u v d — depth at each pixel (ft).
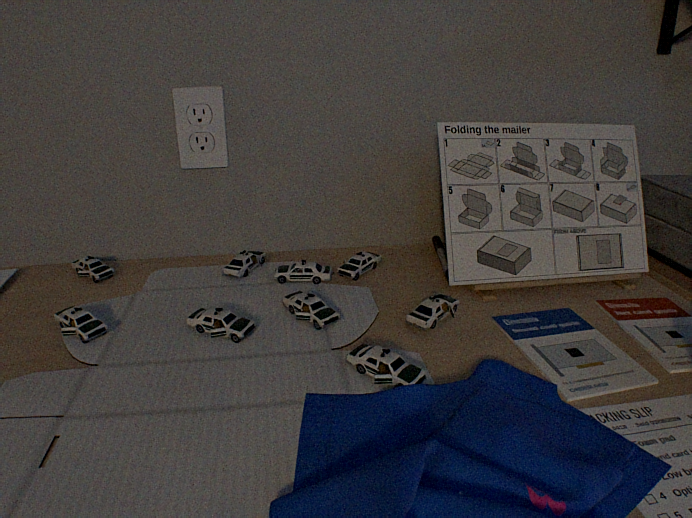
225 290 1.966
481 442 1.062
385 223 2.440
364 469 0.962
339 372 1.455
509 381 1.375
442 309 1.790
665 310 1.781
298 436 1.203
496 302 1.887
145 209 2.235
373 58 2.100
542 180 1.995
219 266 2.192
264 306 1.841
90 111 2.017
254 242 2.383
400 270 2.173
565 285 2.025
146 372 1.444
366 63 2.105
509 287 1.905
